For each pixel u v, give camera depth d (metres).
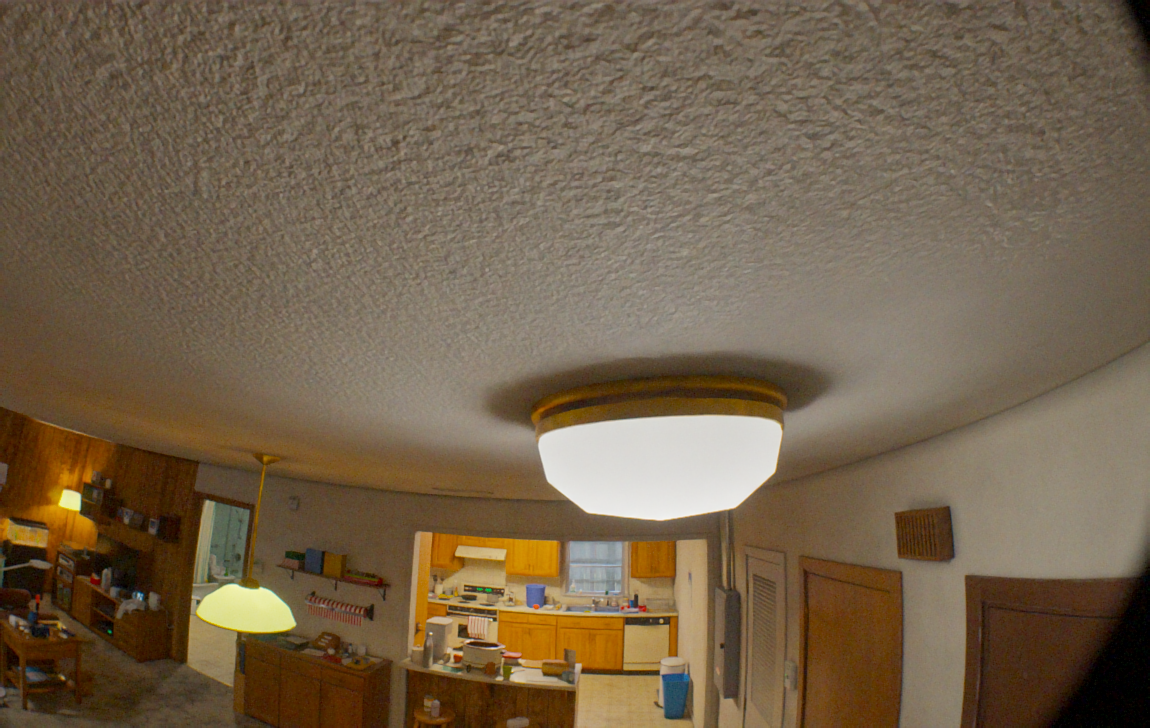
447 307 0.287
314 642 3.322
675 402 0.393
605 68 0.128
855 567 1.193
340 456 1.283
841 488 1.395
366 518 3.947
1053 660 0.353
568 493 0.473
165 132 0.148
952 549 0.745
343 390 0.506
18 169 0.155
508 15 0.113
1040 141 0.115
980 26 0.086
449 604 5.834
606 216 0.196
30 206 0.184
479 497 3.858
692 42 0.116
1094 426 0.407
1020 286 0.218
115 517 4.319
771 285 0.242
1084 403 0.436
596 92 0.136
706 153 0.157
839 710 1.073
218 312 0.315
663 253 0.220
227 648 4.367
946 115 0.120
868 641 1.028
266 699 2.877
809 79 0.121
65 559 3.811
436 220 0.204
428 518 3.853
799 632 1.545
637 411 0.400
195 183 0.177
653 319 0.291
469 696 3.095
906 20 0.094
